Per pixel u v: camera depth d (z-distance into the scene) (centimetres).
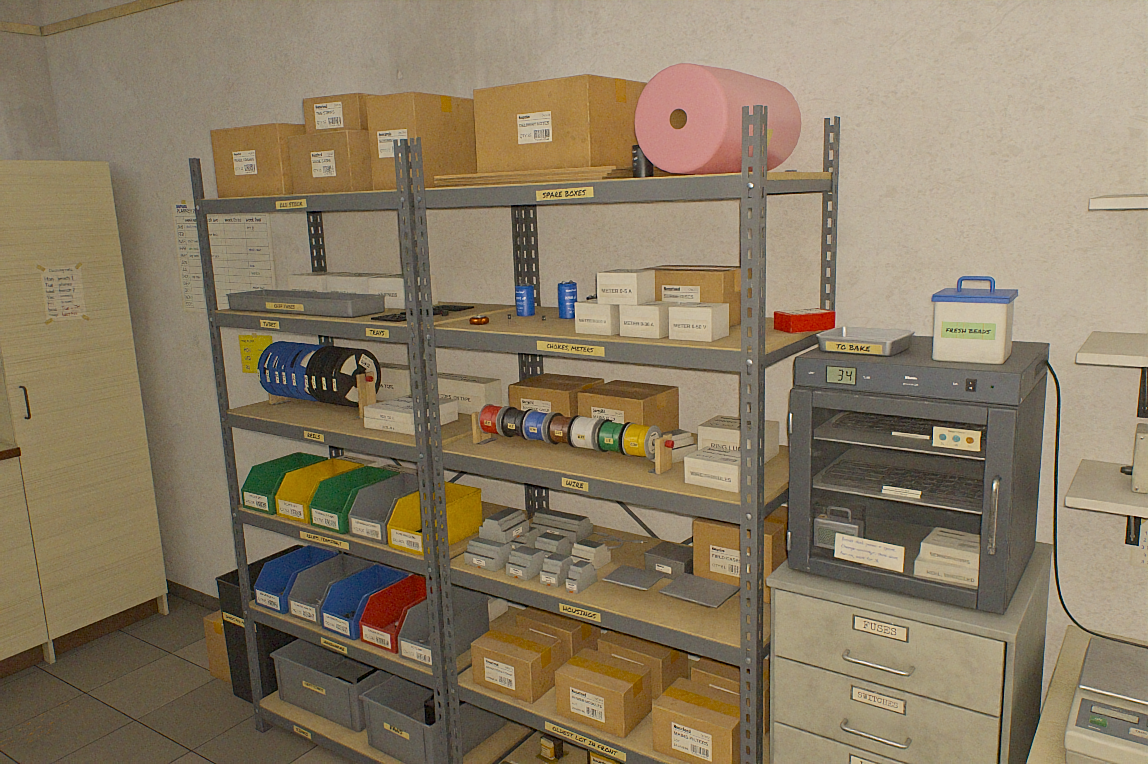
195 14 326.3
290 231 318.8
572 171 192.2
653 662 228.9
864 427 180.2
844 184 204.2
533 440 234.8
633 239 238.6
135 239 377.0
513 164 210.0
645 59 226.9
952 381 158.6
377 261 296.3
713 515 186.2
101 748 298.3
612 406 224.7
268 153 253.9
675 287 207.0
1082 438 186.2
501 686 235.8
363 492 262.7
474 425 232.8
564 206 249.4
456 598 273.1
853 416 189.4
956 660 160.6
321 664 319.3
